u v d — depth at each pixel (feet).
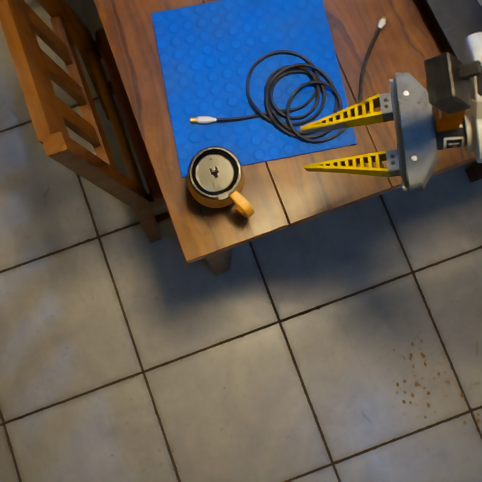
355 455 5.471
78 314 5.708
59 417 5.549
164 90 3.477
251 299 5.715
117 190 3.824
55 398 5.578
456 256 5.770
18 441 5.516
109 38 3.536
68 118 3.431
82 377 5.608
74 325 5.691
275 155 3.389
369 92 3.462
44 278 5.770
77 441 5.511
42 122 2.987
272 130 3.414
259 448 5.484
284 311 5.691
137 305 5.717
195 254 3.313
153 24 3.533
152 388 5.584
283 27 3.521
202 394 5.570
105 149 3.949
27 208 5.889
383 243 5.792
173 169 3.396
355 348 5.627
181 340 5.656
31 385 5.600
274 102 3.442
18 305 5.729
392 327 5.656
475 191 5.870
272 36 3.512
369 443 5.481
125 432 5.520
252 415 5.534
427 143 2.137
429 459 5.452
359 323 5.666
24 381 5.607
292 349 5.632
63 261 5.797
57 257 5.804
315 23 3.523
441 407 5.527
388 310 5.684
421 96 2.169
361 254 5.776
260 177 3.383
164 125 3.441
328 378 5.583
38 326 5.693
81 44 4.546
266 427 5.515
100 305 5.720
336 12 3.549
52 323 5.696
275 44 3.503
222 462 5.466
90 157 3.262
